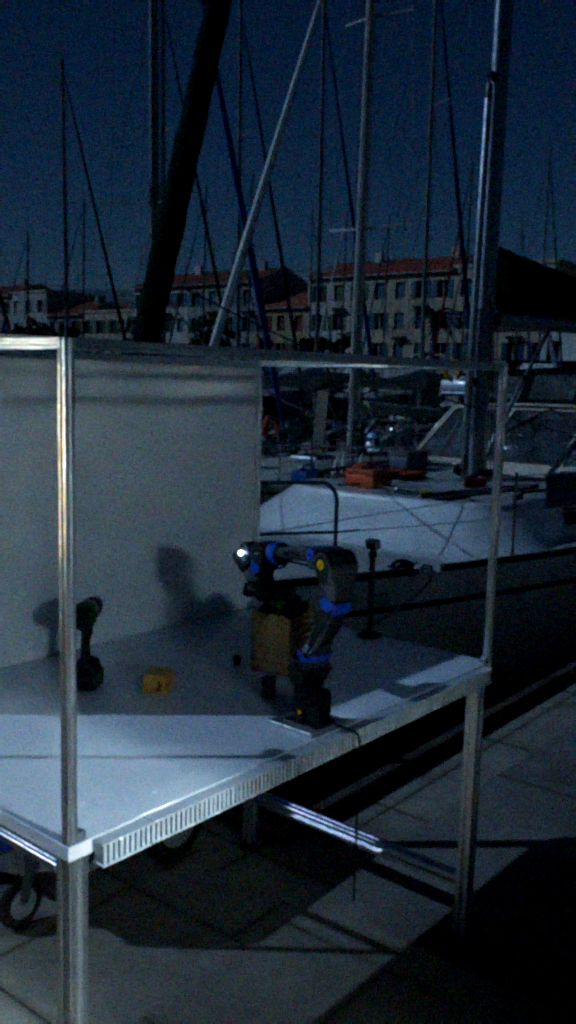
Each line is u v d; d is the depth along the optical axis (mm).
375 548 2941
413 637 6238
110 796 1823
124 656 2727
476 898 3146
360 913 3039
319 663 2192
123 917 2982
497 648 6804
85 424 2716
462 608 6426
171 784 1884
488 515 7161
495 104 8518
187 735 2142
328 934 2920
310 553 2118
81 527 2747
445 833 3593
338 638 2976
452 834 3586
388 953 2831
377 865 3342
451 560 6649
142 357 2825
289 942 2873
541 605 6936
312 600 5743
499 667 6953
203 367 3051
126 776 1915
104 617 2851
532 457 11189
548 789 4007
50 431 2627
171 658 2720
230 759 2014
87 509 2756
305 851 3428
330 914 3029
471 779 2794
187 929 2926
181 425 3006
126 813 1754
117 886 3161
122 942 2850
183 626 3070
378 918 3013
